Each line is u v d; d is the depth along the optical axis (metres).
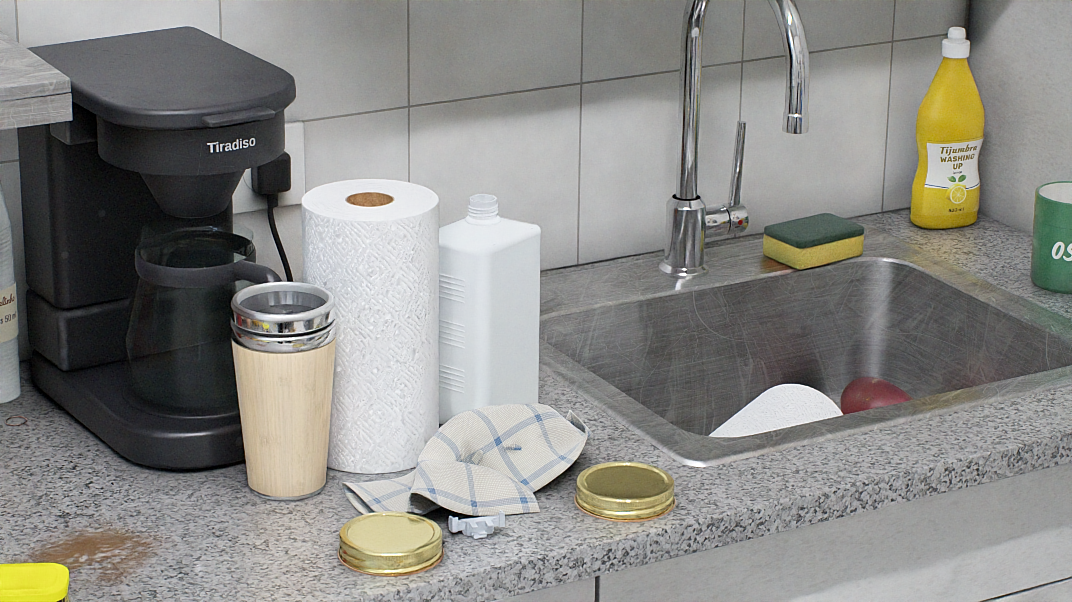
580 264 2.730
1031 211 2.853
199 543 2.075
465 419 2.182
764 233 2.749
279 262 2.550
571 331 2.599
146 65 2.223
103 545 2.068
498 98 2.616
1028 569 2.399
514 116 2.632
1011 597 2.400
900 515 2.296
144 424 2.203
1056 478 2.380
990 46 2.870
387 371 2.179
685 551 2.133
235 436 2.206
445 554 2.062
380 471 2.209
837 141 2.849
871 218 2.892
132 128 2.121
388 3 2.520
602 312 2.612
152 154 2.121
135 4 2.390
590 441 2.283
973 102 2.819
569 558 2.075
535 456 2.185
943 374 2.709
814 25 2.783
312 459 2.148
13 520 2.111
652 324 2.646
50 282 2.290
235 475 2.203
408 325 2.173
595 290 2.648
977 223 2.880
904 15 2.840
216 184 2.171
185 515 2.125
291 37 2.479
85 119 2.200
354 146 2.551
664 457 2.251
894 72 2.858
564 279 2.678
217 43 2.298
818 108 2.821
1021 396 2.395
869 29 2.822
